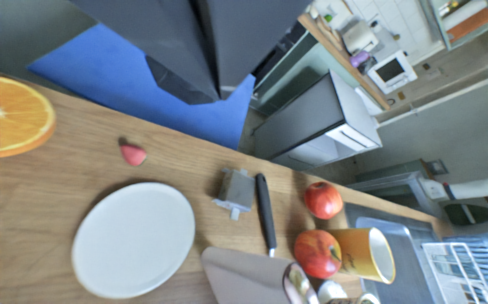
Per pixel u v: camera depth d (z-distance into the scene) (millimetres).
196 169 243
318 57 1254
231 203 223
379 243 311
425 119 2414
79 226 155
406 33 1595
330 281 288
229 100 540
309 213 352
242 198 235
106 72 352
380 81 1612
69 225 152
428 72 3120
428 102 1845
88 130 186
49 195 152
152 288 162
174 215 198
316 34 1087
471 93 2118
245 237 247
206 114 464
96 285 143
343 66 1285
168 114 398
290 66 1357
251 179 258
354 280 355
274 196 312
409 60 1841
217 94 56
